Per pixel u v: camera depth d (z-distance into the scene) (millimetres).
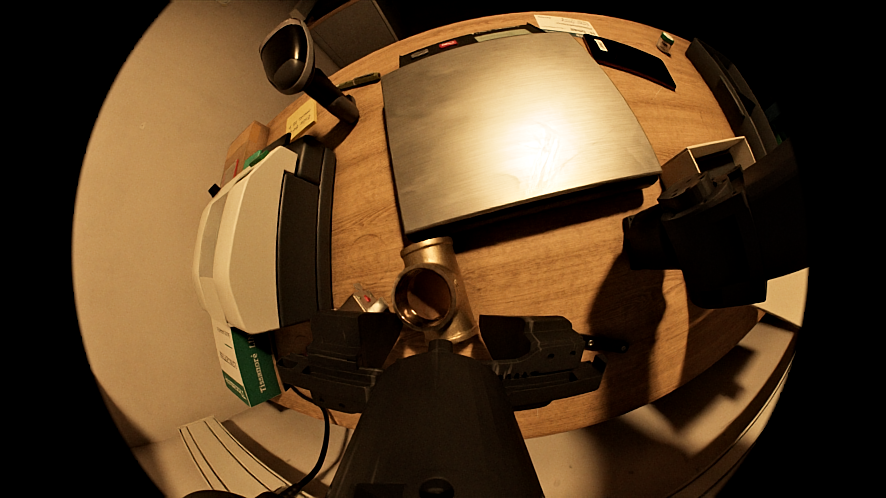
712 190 51
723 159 100
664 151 150
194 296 271
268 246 160
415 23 1371
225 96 327
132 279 113
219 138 344
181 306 232
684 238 70
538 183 152
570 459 155
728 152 95
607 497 73
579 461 145
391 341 142
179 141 218
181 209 253
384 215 237
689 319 132
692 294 73
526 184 154
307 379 79
